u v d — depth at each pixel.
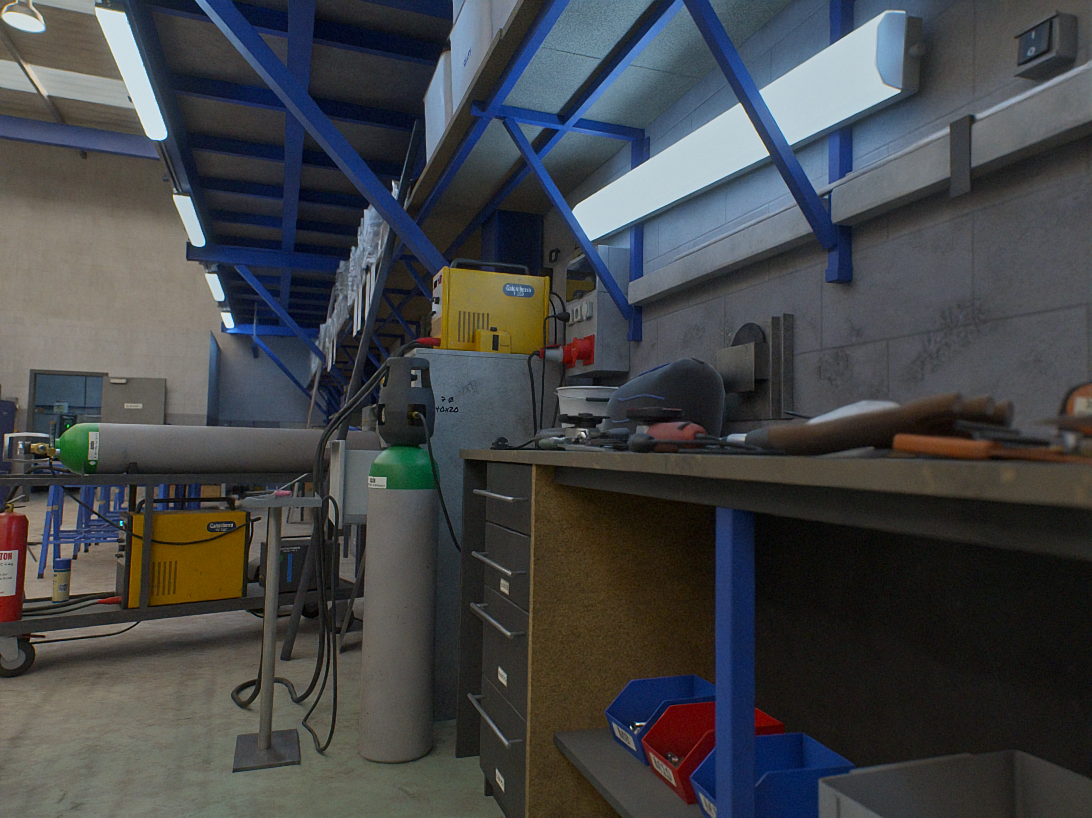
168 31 4.938
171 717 2.758
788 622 1.806
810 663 1.730
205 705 2.884
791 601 1.798
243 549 3.744
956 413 0.803
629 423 2.070
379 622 2.397
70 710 2.827
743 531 1.094
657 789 1.486
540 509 1.781
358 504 2.734
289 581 3.907
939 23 1.489
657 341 2.522
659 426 1.563
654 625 1.863
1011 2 1.347
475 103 2.472
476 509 2.479
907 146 1.501
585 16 1.992
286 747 2.463
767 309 1.961
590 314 2.712
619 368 2.697
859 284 1.656
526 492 1.850
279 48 5.096
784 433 0.930
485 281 2.993
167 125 5.586
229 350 16.050
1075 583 1.178
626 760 1.619
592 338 2.691
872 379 1.609
